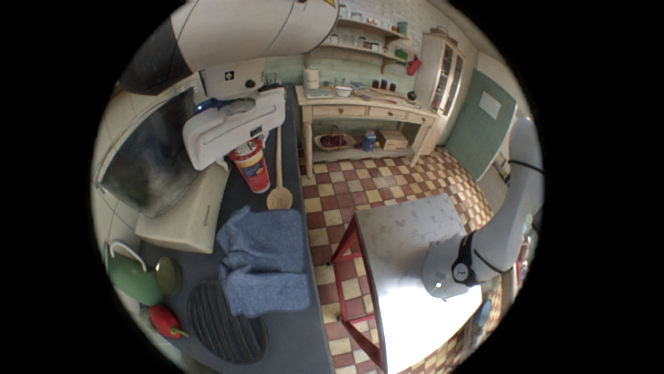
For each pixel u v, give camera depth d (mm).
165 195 152
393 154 1503
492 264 63
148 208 124
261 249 217
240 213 235
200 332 88
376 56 985
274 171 356
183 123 146
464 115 1384
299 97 900
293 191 316
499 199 1239
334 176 1523
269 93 207
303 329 145
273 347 116
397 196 1358
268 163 375
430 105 1150
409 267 244
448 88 914
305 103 850
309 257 227
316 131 1707
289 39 61
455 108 1438
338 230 1143
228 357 75
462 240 163
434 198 362
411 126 1574
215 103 184
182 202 194
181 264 182
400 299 200
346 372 345
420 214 329
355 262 970
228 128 177
